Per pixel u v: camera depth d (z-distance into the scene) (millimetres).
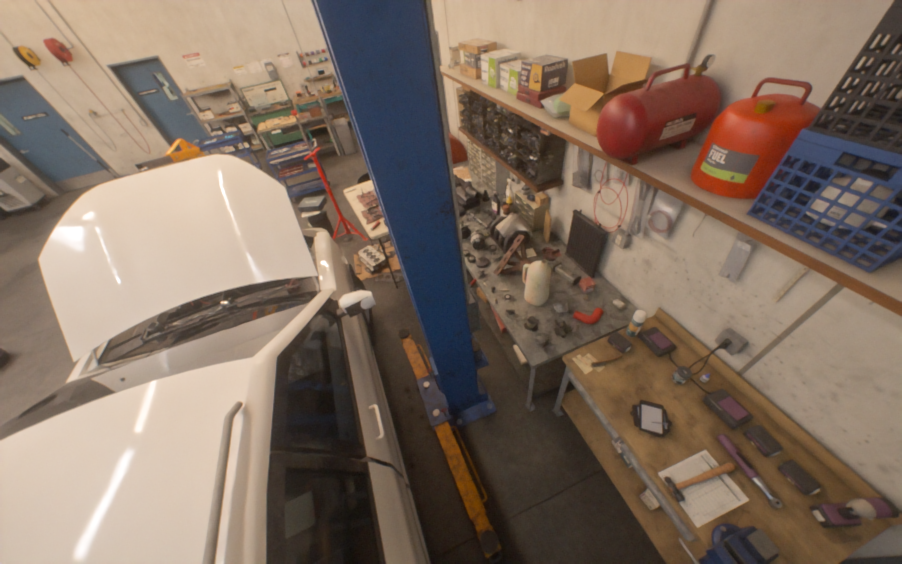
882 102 712
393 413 2722
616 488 2155
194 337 2125
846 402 1257
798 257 915
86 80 6425
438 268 1451
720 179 1111
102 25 6046
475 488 2161
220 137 6299
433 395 2655
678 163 1328
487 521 2033
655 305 2038
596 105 1534
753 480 1371
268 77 7433
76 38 6033
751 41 1150
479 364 2276
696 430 1555
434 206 1224
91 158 7336
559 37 2017
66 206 6944
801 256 908
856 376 1199
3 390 3453
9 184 6514
